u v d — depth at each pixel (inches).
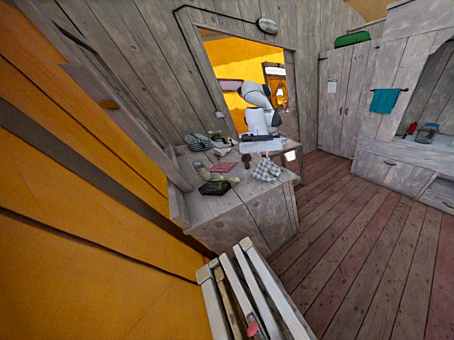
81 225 11.89
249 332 9.45
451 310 28.64
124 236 15.22
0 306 6.52
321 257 38.03
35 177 11.01
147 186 27.30
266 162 26.78
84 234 11.66
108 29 30.02
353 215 50.91
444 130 68.53
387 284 32.56
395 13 36.88
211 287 12.49
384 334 25.82
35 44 22.09
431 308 28.91
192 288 20.60
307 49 65.29
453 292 31.21
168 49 36.84
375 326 26.71
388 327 26.59
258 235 29.85
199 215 19.68
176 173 21.83
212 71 45.00
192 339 14.96
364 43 54.87
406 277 33.78
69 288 8.93
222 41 78.77
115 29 30.57
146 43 34.09
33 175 10.97
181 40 37.70
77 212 12.25
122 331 9.99
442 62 58.76
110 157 21.95
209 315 10.91
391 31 39.03
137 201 21.07
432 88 64.56
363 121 57.45
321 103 83.90
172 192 20.18
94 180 16.05
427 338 25.39
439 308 28.91
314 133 97.88
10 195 9.10
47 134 14.17
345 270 35.16
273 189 25.80
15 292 7.08
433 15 32.75
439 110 66.40
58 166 13.32
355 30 74.80
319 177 73.86
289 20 54.35
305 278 33.67
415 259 37.42
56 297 8.21
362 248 40.10
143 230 18.62
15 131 11.62
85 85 13.41
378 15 79.10
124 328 10.19
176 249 23.10
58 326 7.65
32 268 8.04
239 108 100.85
